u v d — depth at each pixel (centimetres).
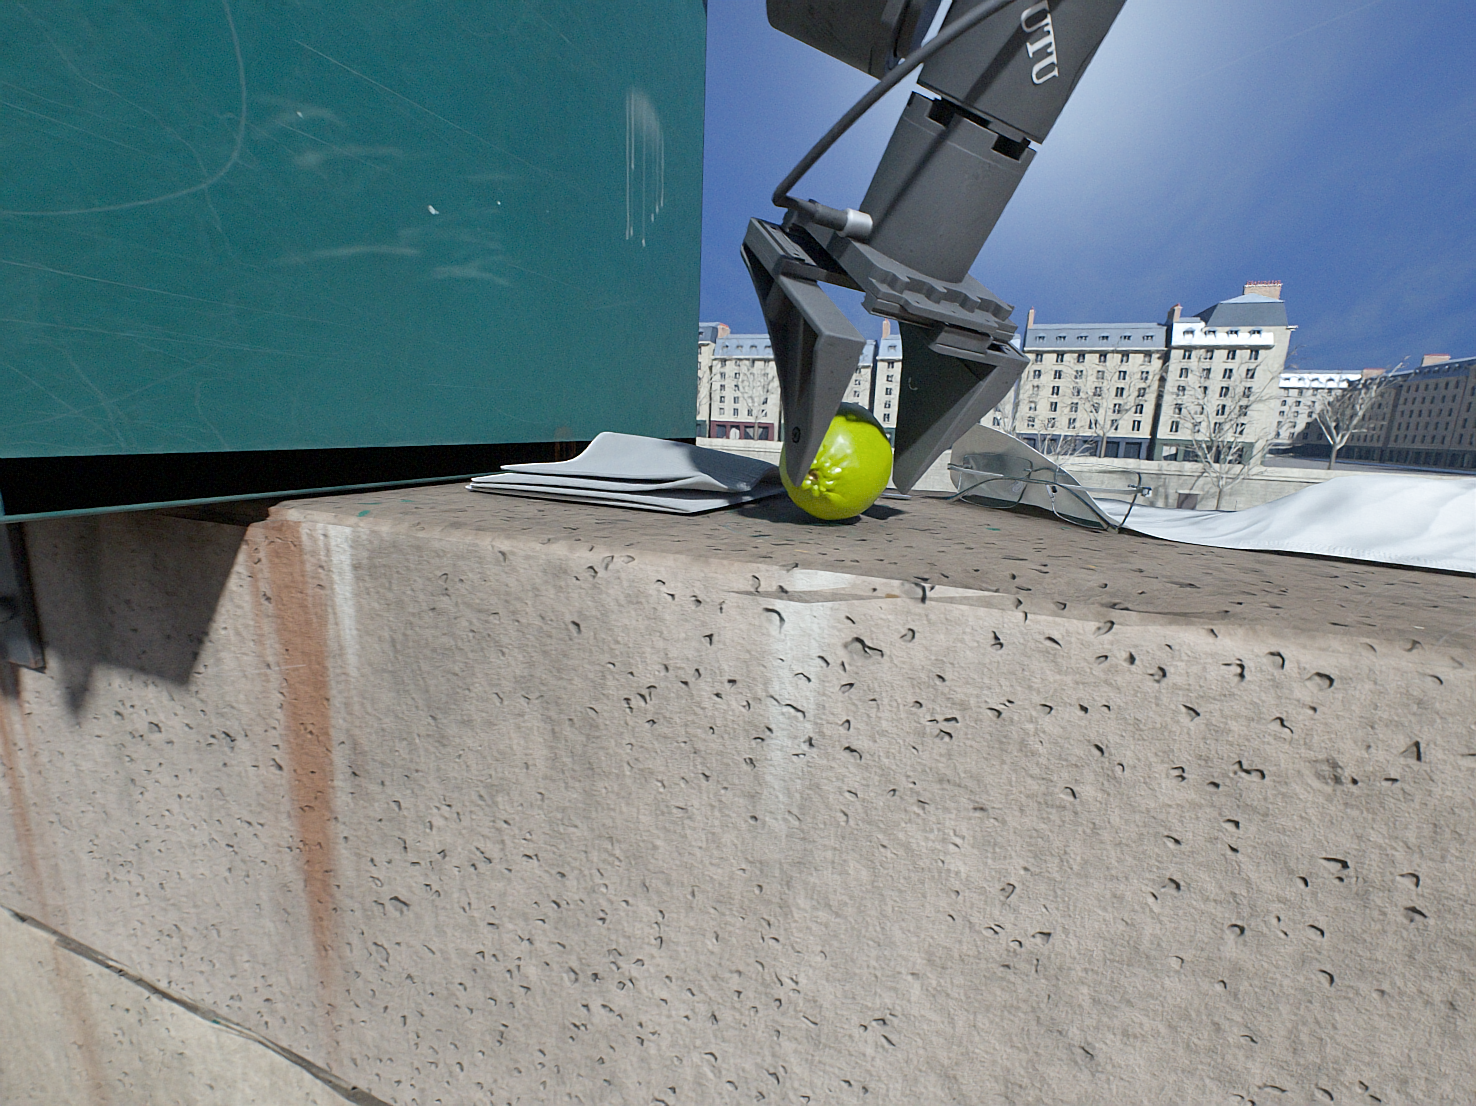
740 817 26.1
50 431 25.1
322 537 32.0
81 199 25.3
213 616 36.0
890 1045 25.5
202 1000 43.9
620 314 63.3
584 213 56.0
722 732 25.7
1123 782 20.8
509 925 32.0
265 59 30.9
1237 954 20.5
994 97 22.8
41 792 46.7
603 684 27.4
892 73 21.4
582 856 29.5
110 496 27.1
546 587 27.5
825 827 24.8
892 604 22.5
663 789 27.2
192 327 29.2
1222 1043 21.1
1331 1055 20.1
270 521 33.2
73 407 25.7
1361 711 18.3
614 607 26.5
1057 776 21.5
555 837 29.9
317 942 37.9
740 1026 28.1
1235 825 19.9
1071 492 34.9
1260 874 19.9
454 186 42.4
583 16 53.1
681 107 70.6
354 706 33.2
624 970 29.9
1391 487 32.5
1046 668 21.0
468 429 45.8
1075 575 24.4
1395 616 20.2
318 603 32.8
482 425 47.1
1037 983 23.0
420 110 39.4
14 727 46.3
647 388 70.0
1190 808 20.2
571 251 54.9
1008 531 33.9
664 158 68.2
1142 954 21.5
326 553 32.1
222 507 35.6
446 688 30.6
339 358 36.1
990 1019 23.8
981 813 22.6
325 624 32.9
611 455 48.1
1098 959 22.1
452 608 29.7
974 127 23.5
